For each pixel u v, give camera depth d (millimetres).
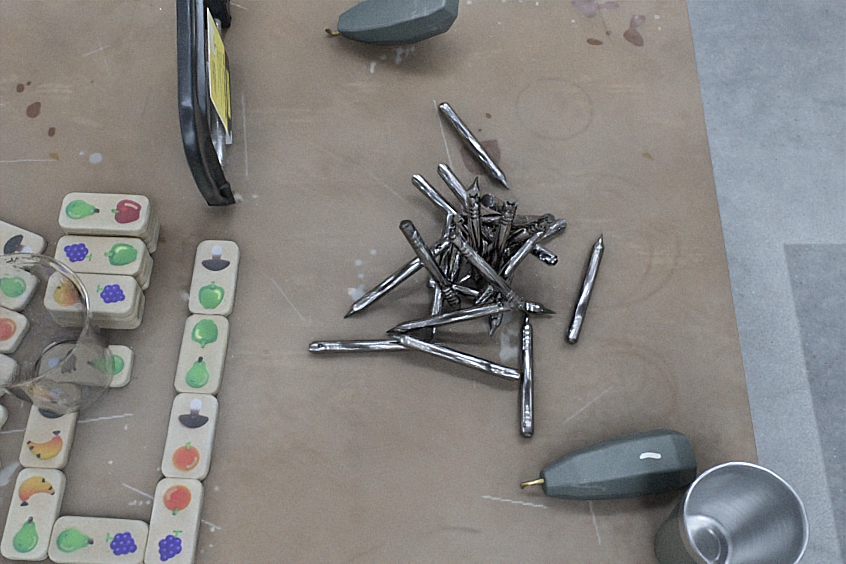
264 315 931
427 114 1030
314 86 1044
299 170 1000
